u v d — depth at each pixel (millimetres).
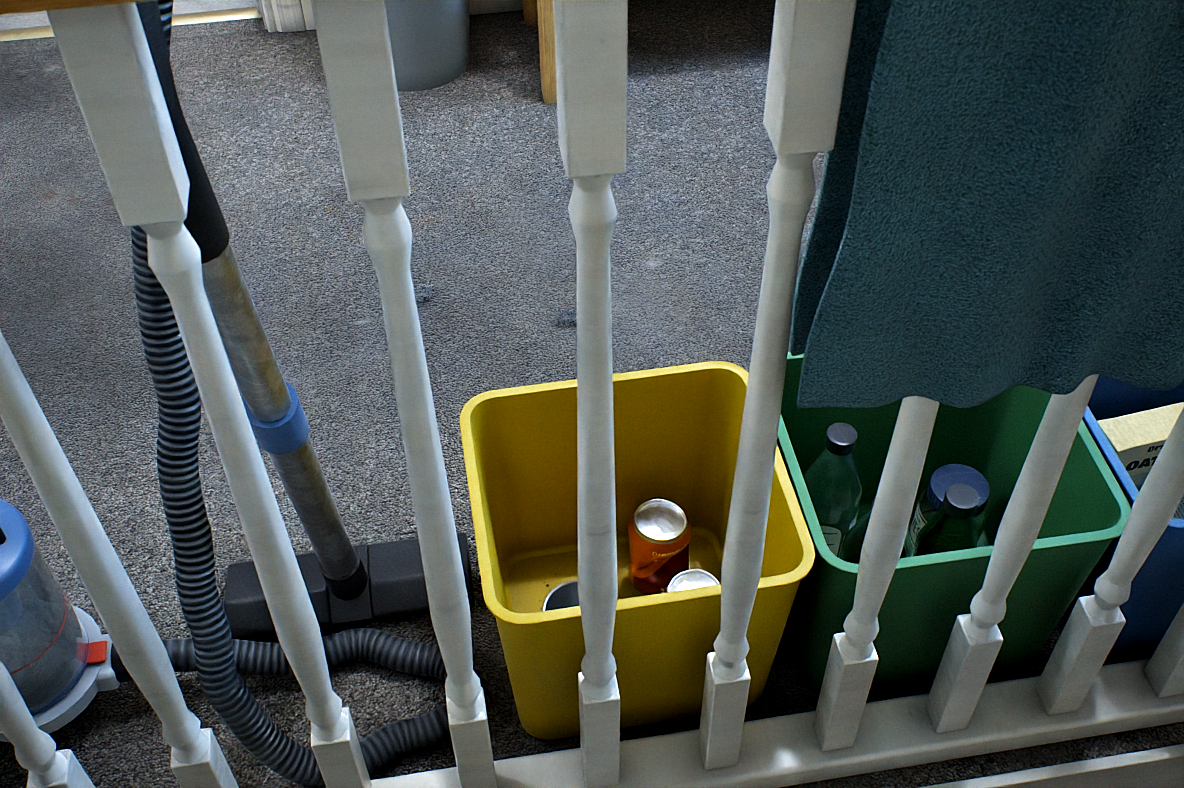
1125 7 606
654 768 1200
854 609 1060
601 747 1130
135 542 1428
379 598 1337
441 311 1683
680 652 1160
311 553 1378
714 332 1652
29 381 1601
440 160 1910
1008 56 634
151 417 1558
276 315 1680
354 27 583
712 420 1312
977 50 628
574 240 1781
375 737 1225
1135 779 1267
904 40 610
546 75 1968
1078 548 1132
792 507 1141
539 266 1744
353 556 1265
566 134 646
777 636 1179
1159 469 982
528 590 1374
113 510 1459
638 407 1281
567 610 1068
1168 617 1274
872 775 1231
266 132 1962
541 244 1775
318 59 2101
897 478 918
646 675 1183
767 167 1892
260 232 1798
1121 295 770
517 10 2198
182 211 641
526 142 1939
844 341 768
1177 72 659
